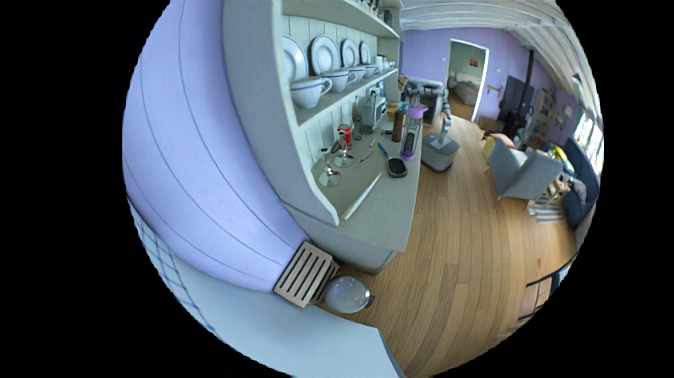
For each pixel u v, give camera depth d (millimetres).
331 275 678
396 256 974
